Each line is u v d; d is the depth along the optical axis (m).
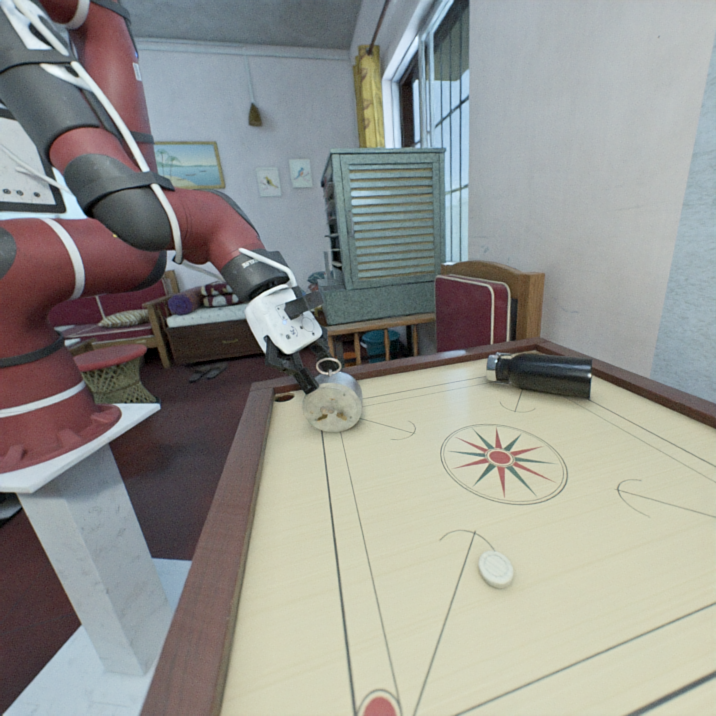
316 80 2.944
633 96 0.641
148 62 2.624
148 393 1.990
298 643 0.256
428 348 1.992
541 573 0.295
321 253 3.364
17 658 0.758
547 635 0.249
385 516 0.368
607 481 0.394
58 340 0.546
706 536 0.317
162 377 2.467
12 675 0.727
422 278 1.468
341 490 0.412
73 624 0.821
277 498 0.406
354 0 2.348
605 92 0.695
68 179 0.347
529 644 0.245
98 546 0.611
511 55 0.953
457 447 0.478
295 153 3.059
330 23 2.572
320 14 2.464
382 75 2.133
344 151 1.244
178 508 1.173
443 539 0.335
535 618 0.261
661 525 0.332
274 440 0.530
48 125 0.331
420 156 1.323
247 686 0.233
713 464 0.409
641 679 0.222
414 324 1.442
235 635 0.264
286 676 0.237
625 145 0.669
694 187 0.564
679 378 0.630
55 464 0.499
